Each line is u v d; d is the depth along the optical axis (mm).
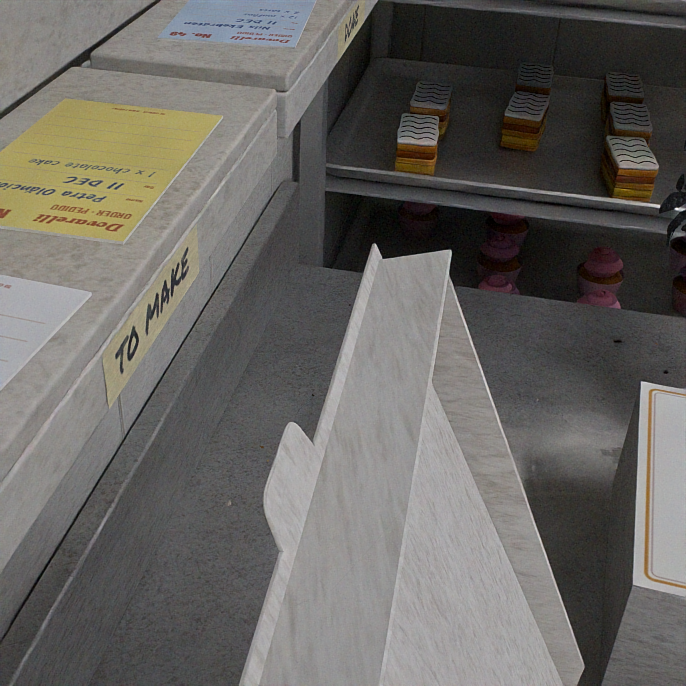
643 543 592
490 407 377
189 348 762
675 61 1401
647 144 1174
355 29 640
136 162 384
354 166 1101
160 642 650
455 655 324
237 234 893
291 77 486
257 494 771
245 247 900
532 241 1472
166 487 718
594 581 709
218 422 838
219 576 700
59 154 387
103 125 413
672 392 721
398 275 333
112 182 368
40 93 445
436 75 1412
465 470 391
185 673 631
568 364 935
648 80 1424
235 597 684
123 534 641
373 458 250
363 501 237
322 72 559
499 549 412
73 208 349
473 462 395
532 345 960
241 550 721
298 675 198
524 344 961
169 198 361
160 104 439
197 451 786
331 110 1251
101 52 495
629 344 968
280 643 208
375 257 346
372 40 1476
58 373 270
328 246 1380
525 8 953
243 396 875
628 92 1264
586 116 1313
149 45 507
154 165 382
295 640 207
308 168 1065
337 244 1454
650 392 720
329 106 1234
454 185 1093
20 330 284
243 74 483
